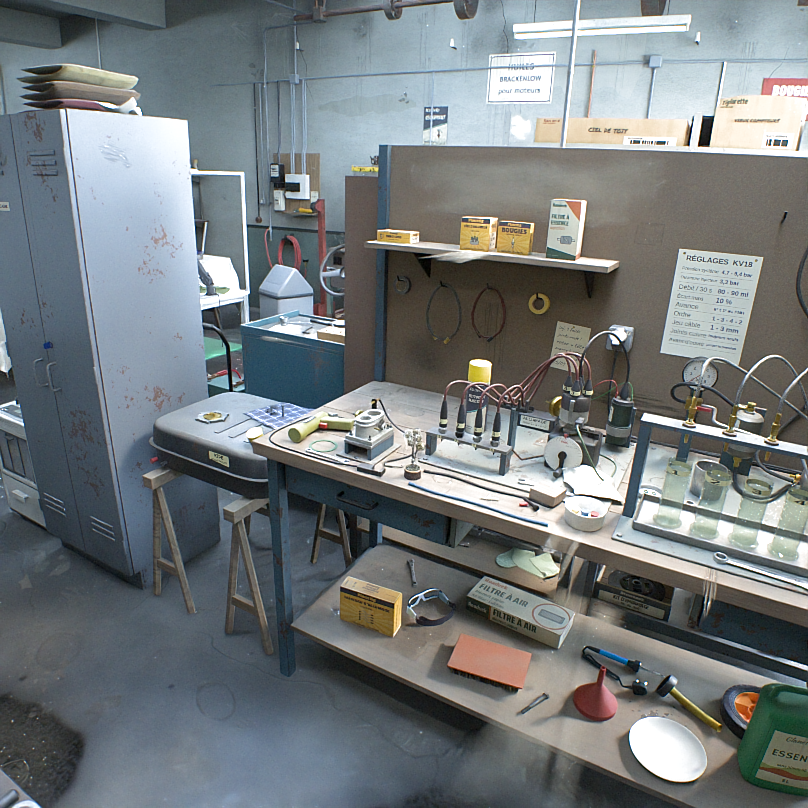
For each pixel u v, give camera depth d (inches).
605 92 191.27
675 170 60.47
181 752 67.40
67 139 68.56
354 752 68.61
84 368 79.86
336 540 97.51
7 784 28.11
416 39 216.62
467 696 66.42
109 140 73.20
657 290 64.96
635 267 65.38
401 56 221.45
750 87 171.05
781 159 55.52
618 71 187.38
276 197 266.01
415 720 73.22
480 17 203.11
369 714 73.83
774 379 61.68
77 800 60.93
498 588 81.12
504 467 59.32
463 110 216.32
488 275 74.29
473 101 213.51
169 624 87.27
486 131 214.57
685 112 181.70
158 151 79.80
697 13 171.72
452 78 214.63
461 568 103.14
